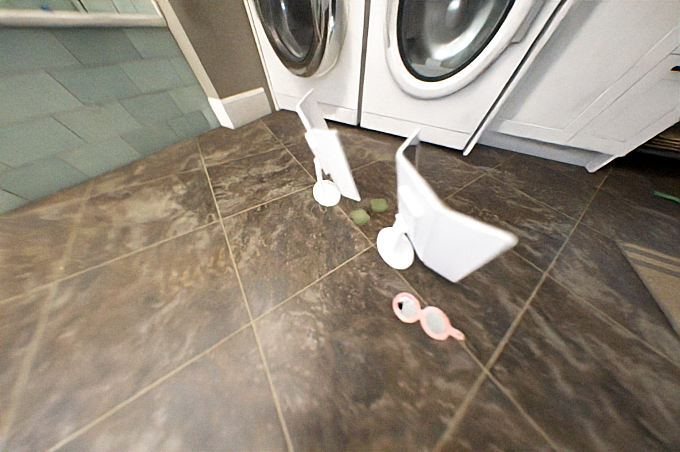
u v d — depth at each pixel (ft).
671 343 1.280
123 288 1.336
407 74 2.393
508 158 2.996
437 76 2.328
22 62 1.557
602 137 2.463
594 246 1.835
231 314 1.259
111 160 2.222
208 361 1.086
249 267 1.495
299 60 2.659
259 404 0.978
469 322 1.303
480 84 2.264
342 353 1.145
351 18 2.295
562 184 2.562
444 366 1.128
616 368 1.167
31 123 1.688
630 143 2.382
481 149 3.166
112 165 2.244
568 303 1.432
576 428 0.979
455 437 0.936
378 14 2.168
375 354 1.150
